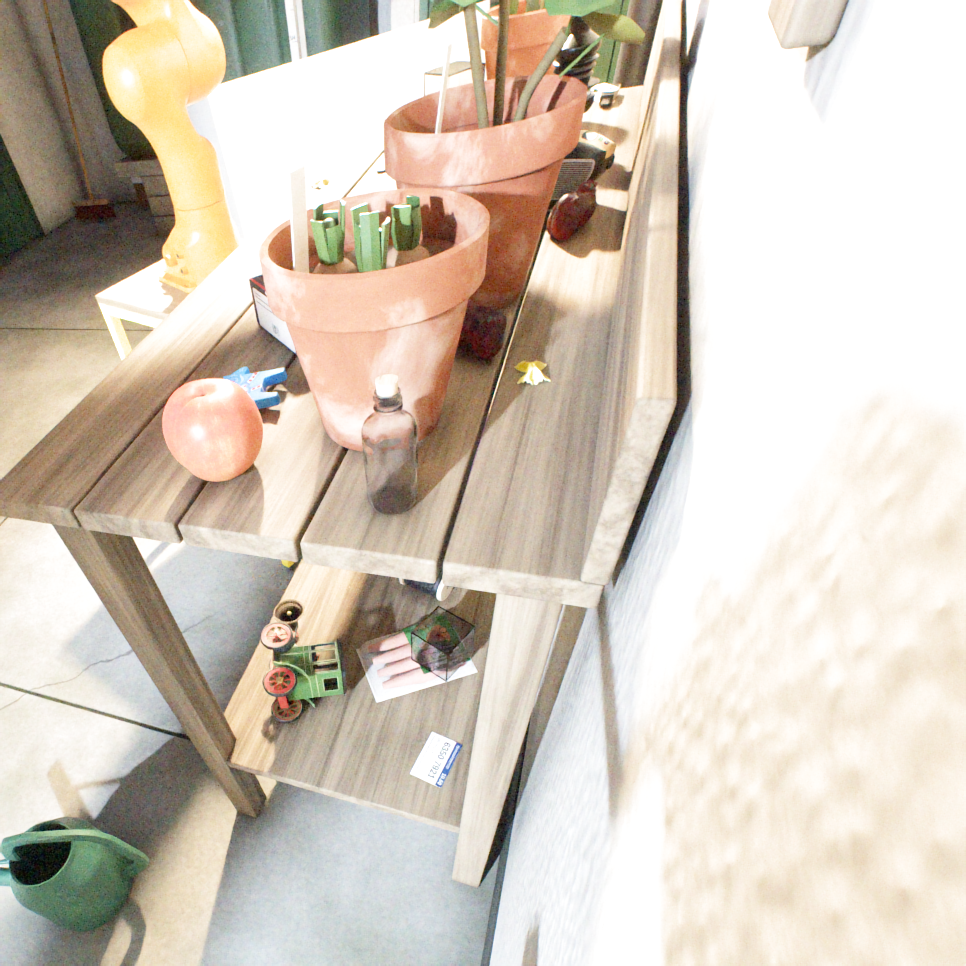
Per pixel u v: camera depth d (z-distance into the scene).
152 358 0.682
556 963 0.346
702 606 0.209
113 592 0.668
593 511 0.375
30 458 0.583
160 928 1.097
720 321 0.267
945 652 0.090
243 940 1.061
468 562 0.404
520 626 0.473
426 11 2.387
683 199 0.464
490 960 0.843
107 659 1.539
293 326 0.430
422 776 0.927
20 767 1.370
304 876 1.115
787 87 0.243
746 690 0.158
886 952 0.090
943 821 0.084
